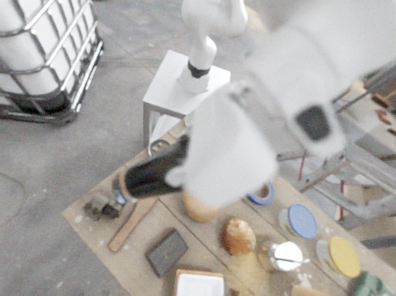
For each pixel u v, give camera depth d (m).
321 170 1.041
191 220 0.511
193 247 0.476
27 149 1.228
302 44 0.133
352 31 0.122
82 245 1.039
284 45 0.141
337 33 0.125
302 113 0.137
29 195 1.096
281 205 0.616
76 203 0.457
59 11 1.115
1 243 0.954
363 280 0.527
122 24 2.294
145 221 0.478
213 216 0.453
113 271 0.408
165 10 2.799
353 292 0.519
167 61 0.957
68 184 1.183
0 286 0.875
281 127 2.071
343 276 0.545
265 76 0.146
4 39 0.812
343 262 0.506
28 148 1.233
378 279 0.531
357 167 0.927
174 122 1.382
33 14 0.900
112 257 0.420
